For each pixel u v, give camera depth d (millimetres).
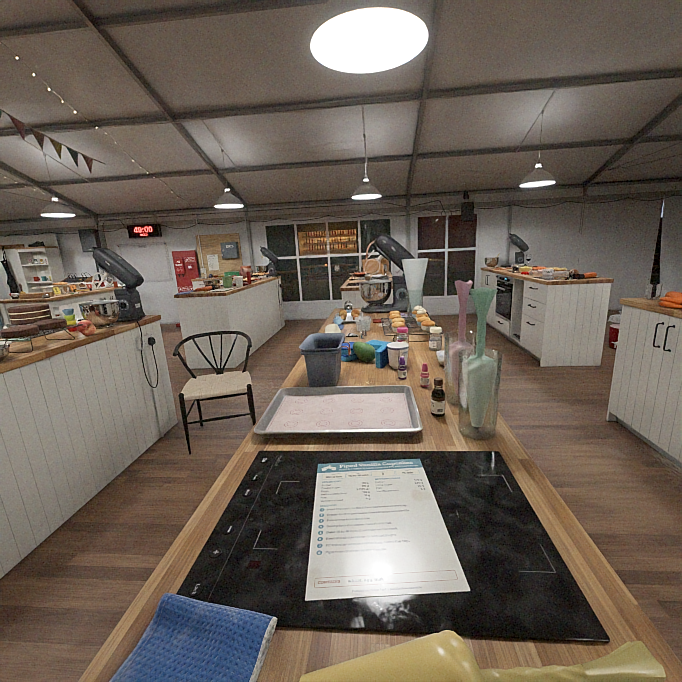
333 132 4723
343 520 587
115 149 4994
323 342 1290
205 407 3304
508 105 4304
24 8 3064
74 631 1364
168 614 429
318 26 1088
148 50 3483
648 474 2083
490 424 878
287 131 4688
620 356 2535
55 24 3211
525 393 3256
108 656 408
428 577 479
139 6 3068
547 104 4301
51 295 4720
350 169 5621
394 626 420
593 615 421
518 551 513
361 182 6002
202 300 4217
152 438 2694
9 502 1653
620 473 2104
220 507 638
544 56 3628
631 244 6346
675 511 1798
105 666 398
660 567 1503
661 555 1558
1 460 1623
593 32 3370
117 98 4078
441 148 5131
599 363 3843
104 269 2545
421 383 1123
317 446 819
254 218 6757
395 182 6039
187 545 558
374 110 4351
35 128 4506
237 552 535
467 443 801
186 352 4401
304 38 3382
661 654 382
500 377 3665
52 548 1765
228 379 2698
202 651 398
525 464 716
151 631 419
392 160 5286
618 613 426
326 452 786
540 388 3348
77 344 2033
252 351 5002
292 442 842
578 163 5573
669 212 6175
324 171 5665
